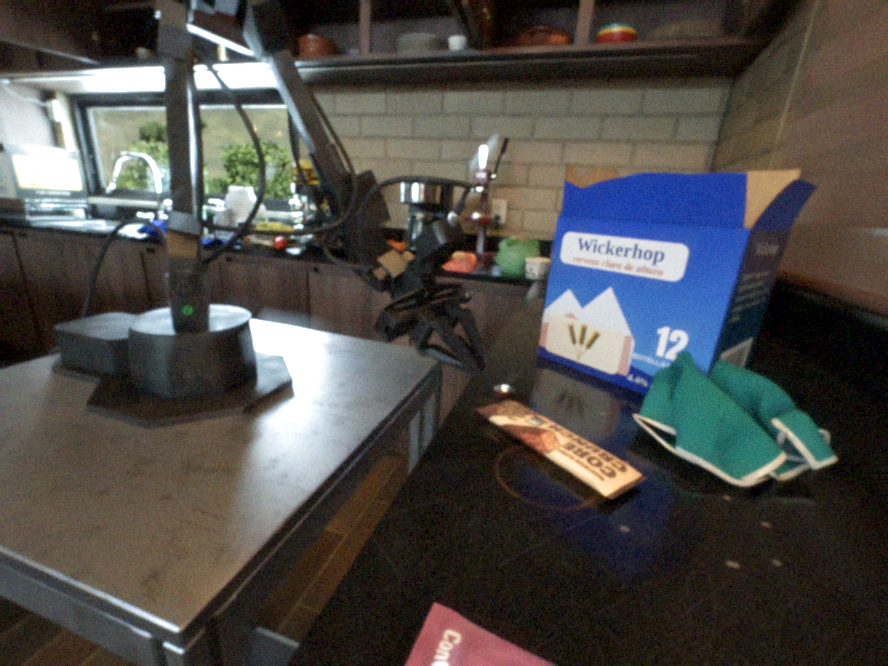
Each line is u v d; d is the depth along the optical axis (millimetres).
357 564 298
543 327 716
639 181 546
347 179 491
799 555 330
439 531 332
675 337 554
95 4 2068
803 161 919
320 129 463
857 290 676
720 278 504
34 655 1069
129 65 2093
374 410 466
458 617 230
